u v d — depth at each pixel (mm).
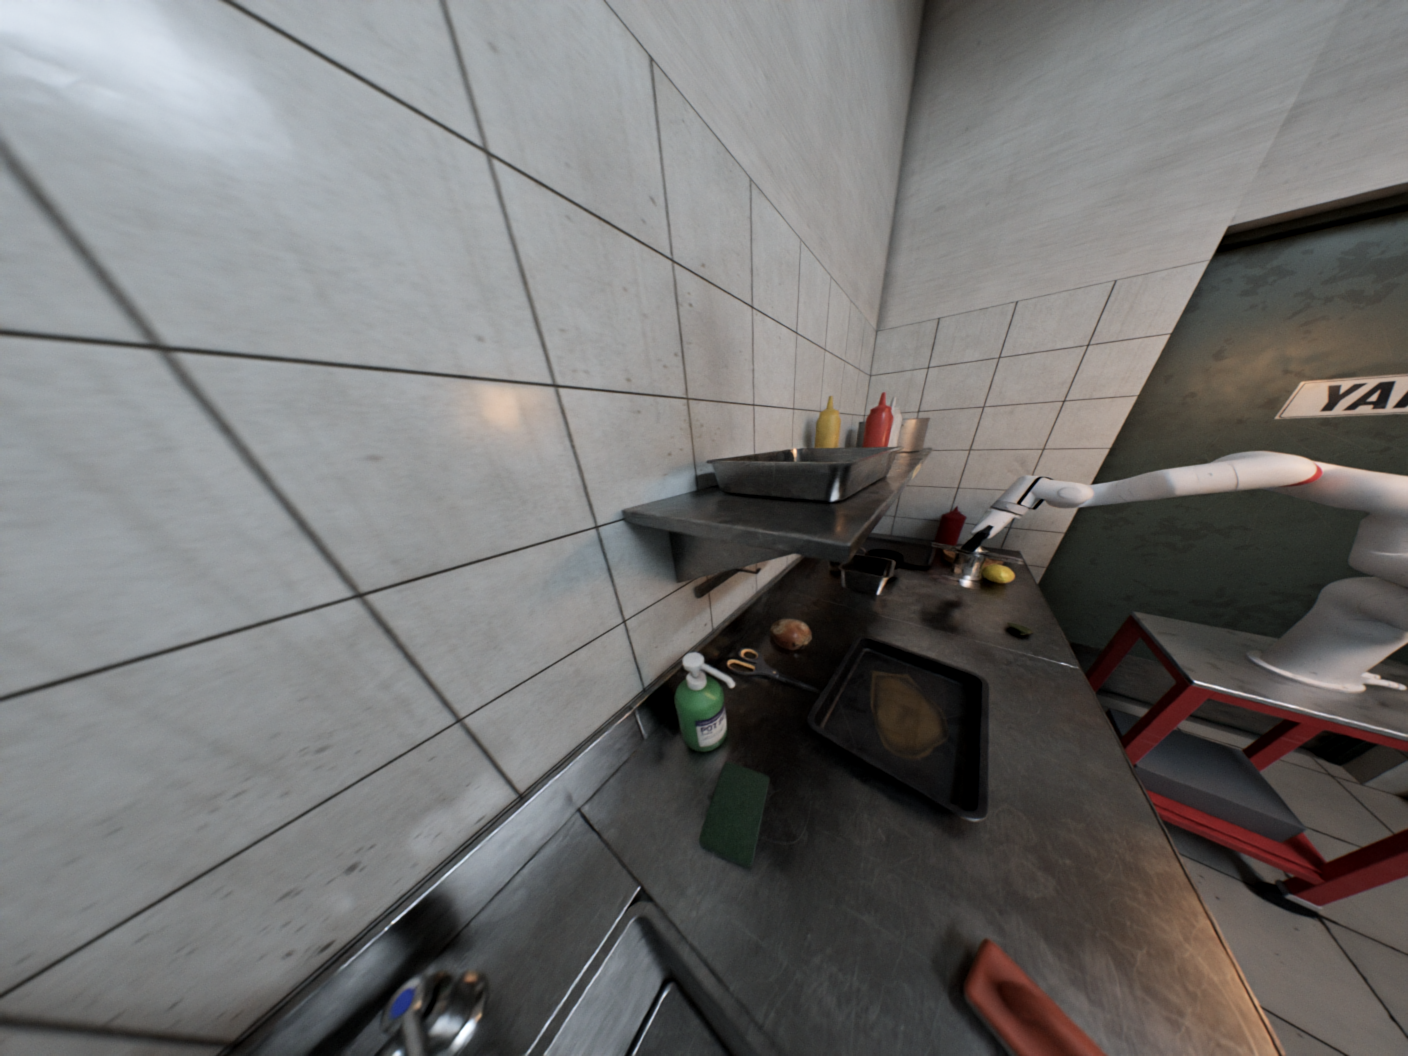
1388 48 575
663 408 411
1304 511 884
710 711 454
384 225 193
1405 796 934
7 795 143
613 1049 344
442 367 229
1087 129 774
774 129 463
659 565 475
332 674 219
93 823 161
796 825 400
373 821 258
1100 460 996
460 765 304
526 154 241
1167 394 931
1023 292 940
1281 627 995
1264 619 1008
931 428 1213
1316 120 631
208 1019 209
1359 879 640
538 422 291
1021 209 879
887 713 547
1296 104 635
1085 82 750
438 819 299
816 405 853
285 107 160
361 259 189
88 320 135
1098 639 1277
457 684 286
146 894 179
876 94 716
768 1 399
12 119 118
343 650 221
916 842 378
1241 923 722
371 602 227
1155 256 794
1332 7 586
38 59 119
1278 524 917
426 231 208
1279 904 739
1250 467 585
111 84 129
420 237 206
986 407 1097
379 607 231
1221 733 1149
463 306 231
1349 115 614
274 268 167
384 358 206
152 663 165
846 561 238
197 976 201
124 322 141
